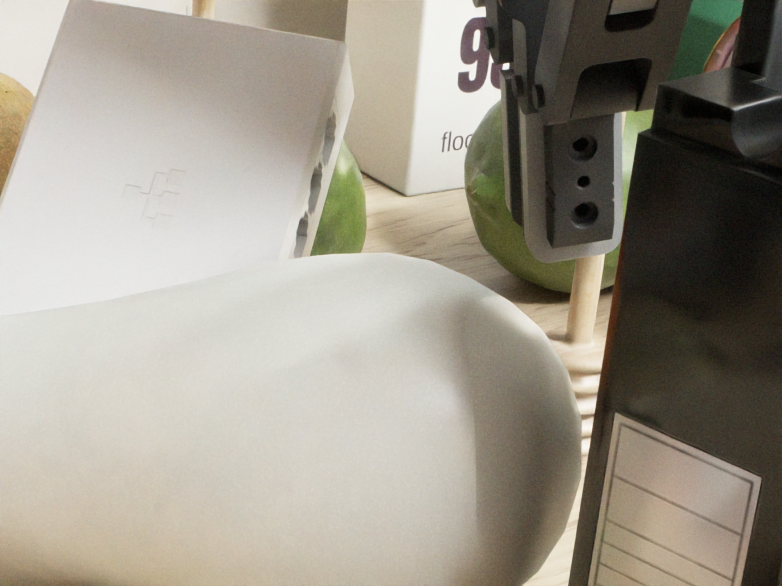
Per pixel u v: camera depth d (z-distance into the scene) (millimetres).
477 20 644
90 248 479
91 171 487
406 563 367
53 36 644
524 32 435
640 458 333
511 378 369
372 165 668
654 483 332
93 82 496
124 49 499
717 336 316
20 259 478
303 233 495
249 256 478
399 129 652
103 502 375
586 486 342
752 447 318
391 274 376
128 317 385
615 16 403
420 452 360
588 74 426
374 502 361
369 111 662
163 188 485
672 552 334
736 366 315
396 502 361
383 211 644
